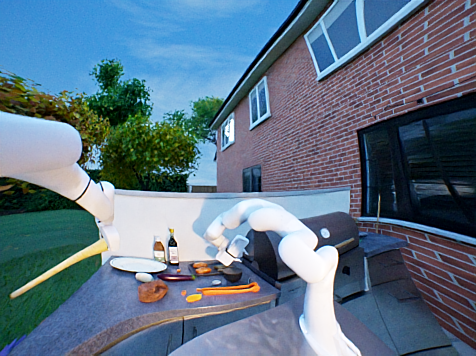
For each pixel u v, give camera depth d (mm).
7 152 180
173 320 559
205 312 583
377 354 446
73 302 594
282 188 4418
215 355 404
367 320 876
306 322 456
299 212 1555
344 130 2670
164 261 1073
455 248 1412
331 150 2978
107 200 450
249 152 6367
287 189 4219
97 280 697
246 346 420
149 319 515
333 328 423
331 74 2832
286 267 810
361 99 2233
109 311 532
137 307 543
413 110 1585
